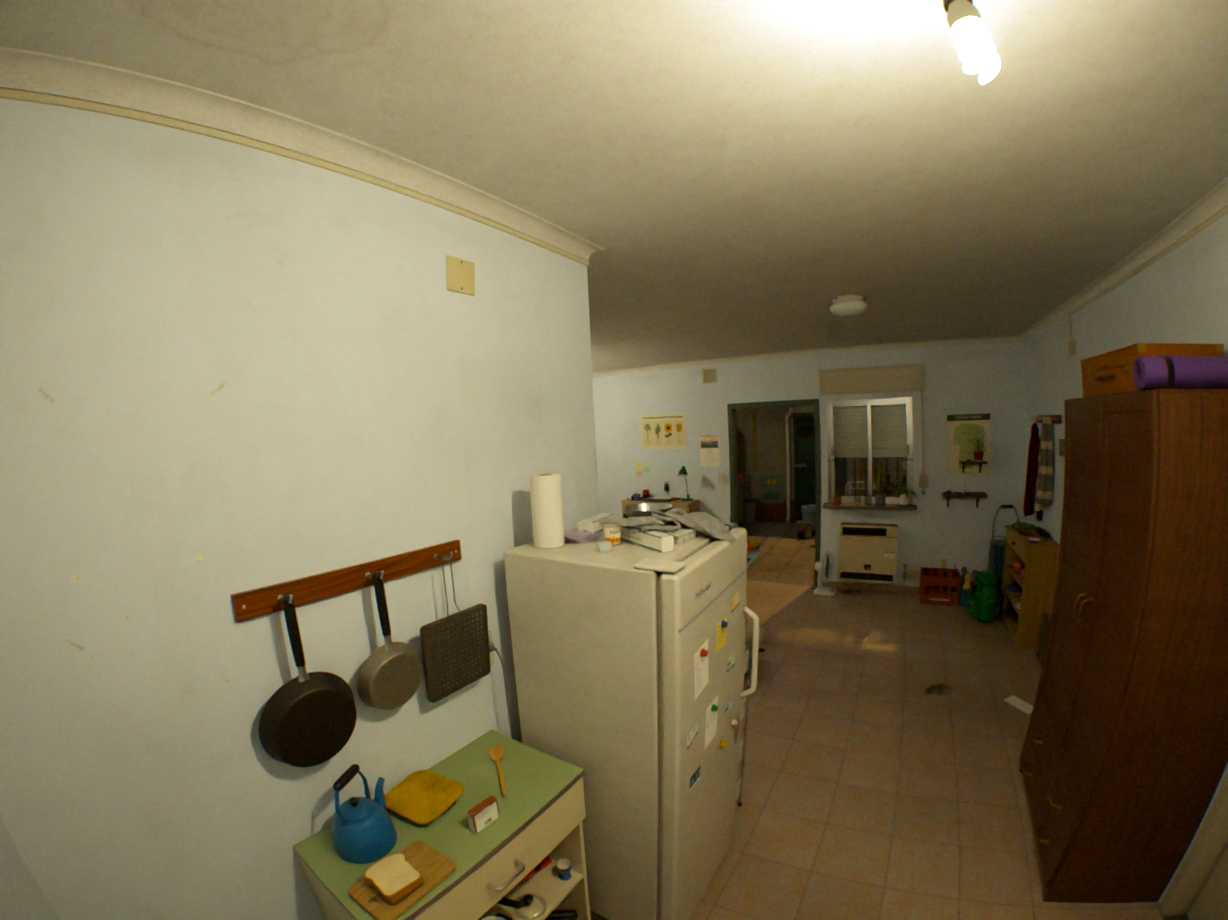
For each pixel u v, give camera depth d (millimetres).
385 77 800
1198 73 401
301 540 991
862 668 3134
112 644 635
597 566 1241
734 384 5389
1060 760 1256
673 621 1126
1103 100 637
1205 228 879
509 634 1554
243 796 802
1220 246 818
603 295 2673
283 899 814
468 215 1391
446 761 1280
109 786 571
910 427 4383
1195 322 1063
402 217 1200
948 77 750
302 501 997
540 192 1415
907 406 4384
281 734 830
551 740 1395
